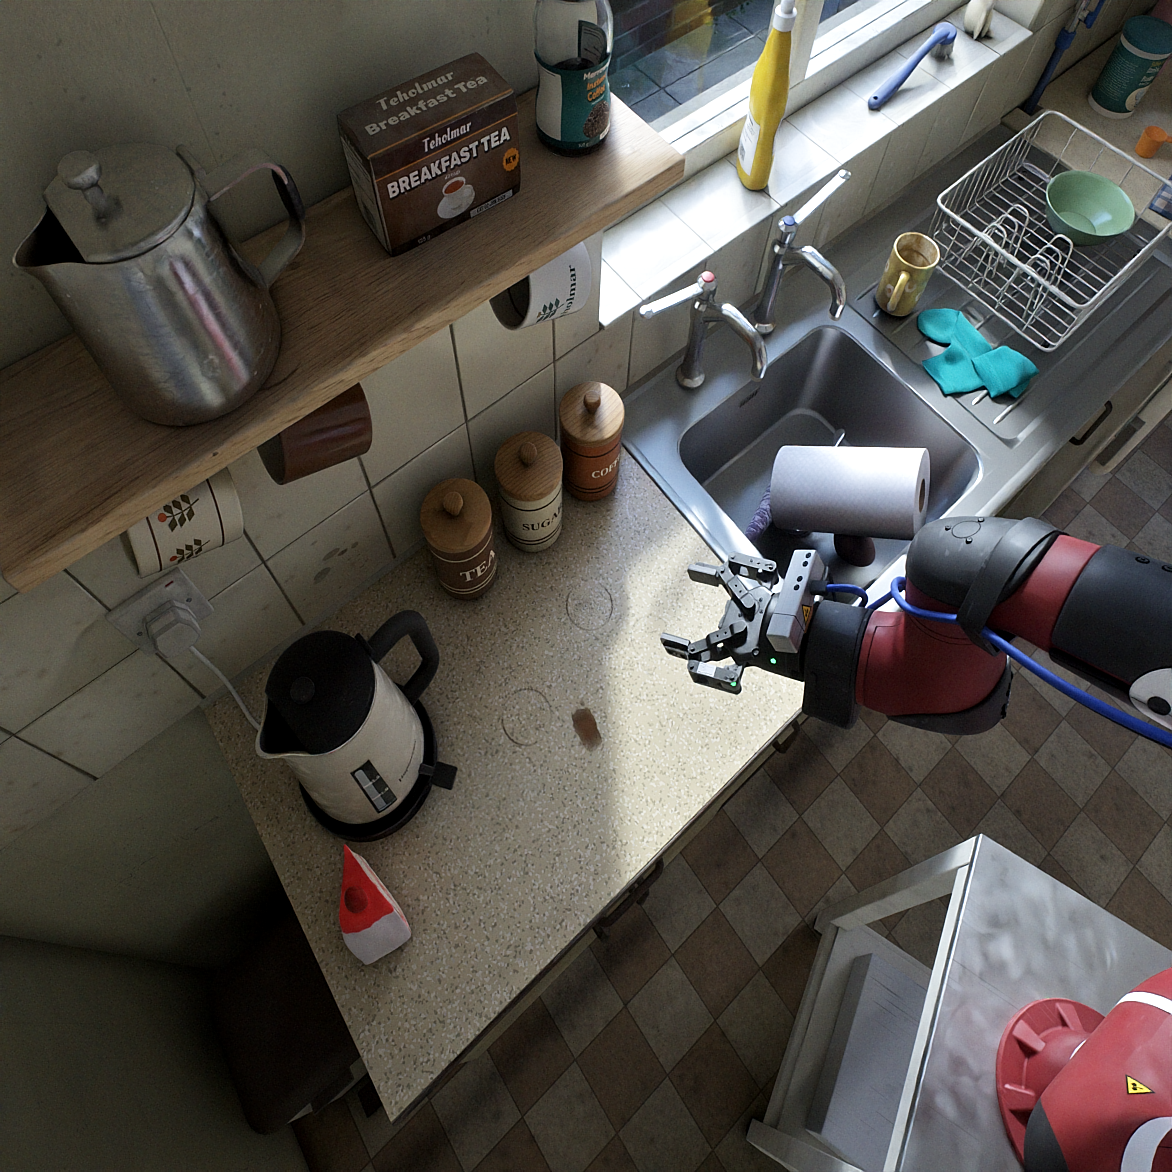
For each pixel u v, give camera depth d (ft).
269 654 3.190
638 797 2.950
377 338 1.821
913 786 5.989
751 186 3.684
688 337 3.672
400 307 1.868
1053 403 3.874
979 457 3.707
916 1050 3.077
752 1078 5.101
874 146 3.988
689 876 5.677
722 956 5.434
